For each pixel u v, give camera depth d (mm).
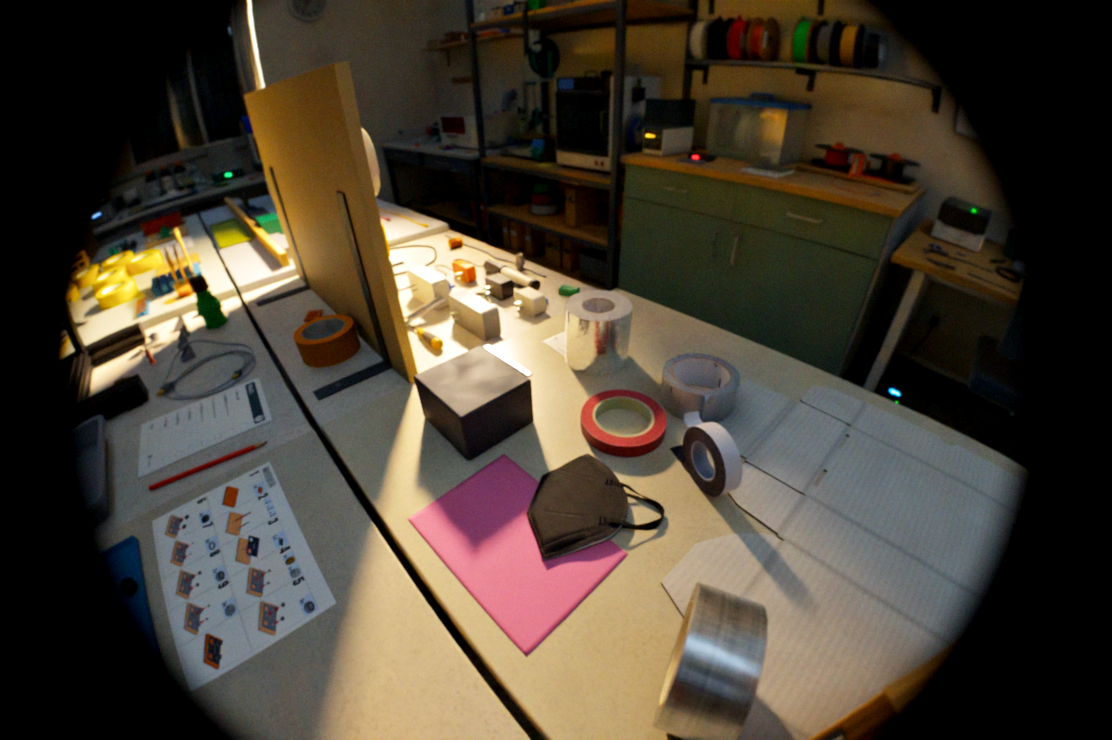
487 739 297
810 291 1589
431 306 878
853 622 349
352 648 352
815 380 651
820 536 426
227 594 387
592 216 2575
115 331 822
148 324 921
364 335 804
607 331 629
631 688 325
